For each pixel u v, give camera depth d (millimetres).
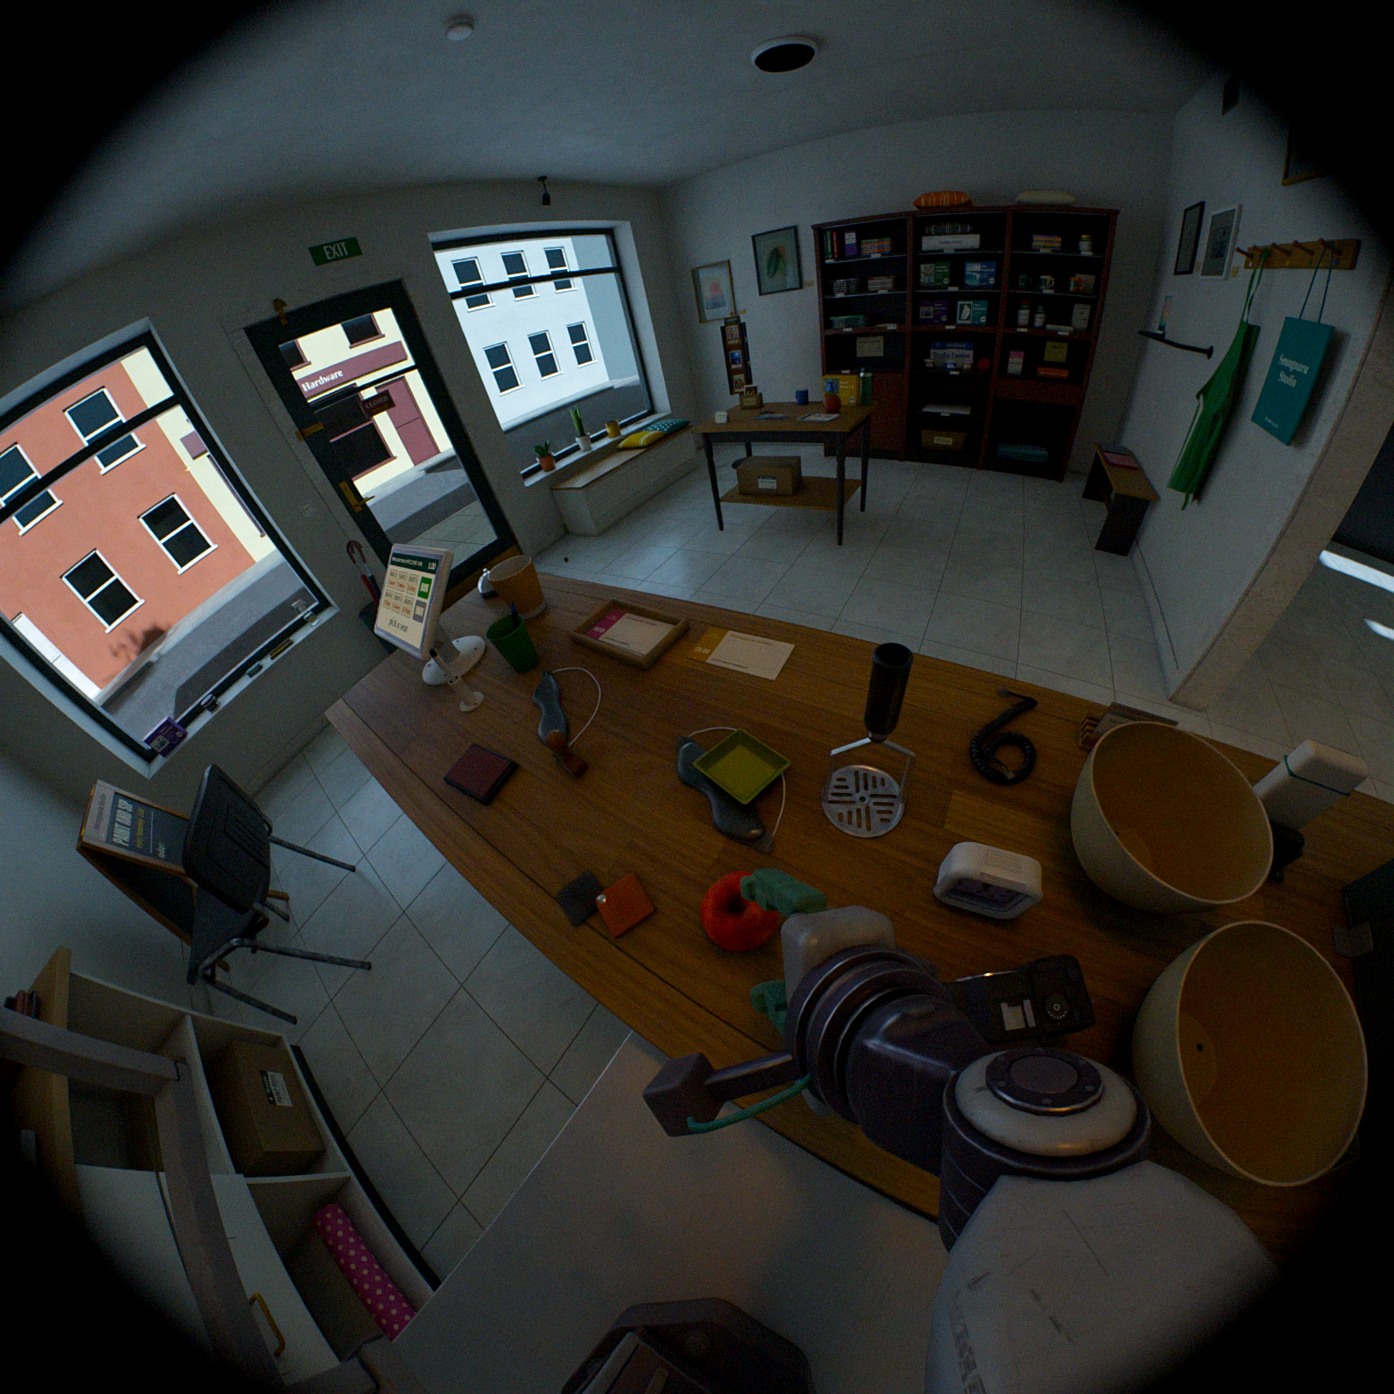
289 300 1429
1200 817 296
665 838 476
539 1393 167
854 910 187
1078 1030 223
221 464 1601
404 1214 725
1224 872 250
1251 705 1243
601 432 3815
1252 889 201
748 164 2497
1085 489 2578
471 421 2574
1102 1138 50
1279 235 557
